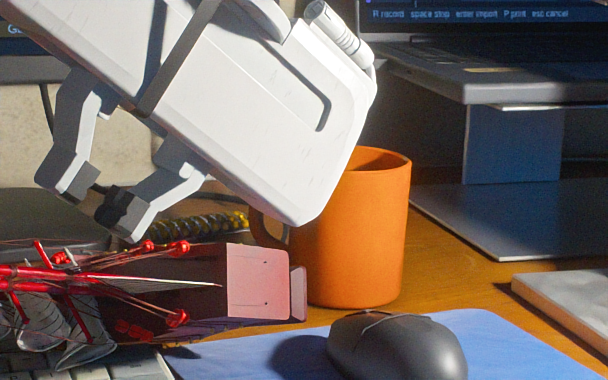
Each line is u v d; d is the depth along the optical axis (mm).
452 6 1127
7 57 942
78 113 492
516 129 1165
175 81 505
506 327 808
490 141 1159
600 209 1098
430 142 1290
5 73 945
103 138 1151
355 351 699
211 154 528
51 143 1133
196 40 498
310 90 556
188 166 531
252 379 709
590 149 1372
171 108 507
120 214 520
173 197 531
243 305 623
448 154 1302
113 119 1150
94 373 647
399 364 677
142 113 500
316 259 830
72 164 496
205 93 516
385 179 815
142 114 501
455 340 690
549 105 936
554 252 967
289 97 550
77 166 497
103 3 475
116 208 524
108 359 664
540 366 747
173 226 973
